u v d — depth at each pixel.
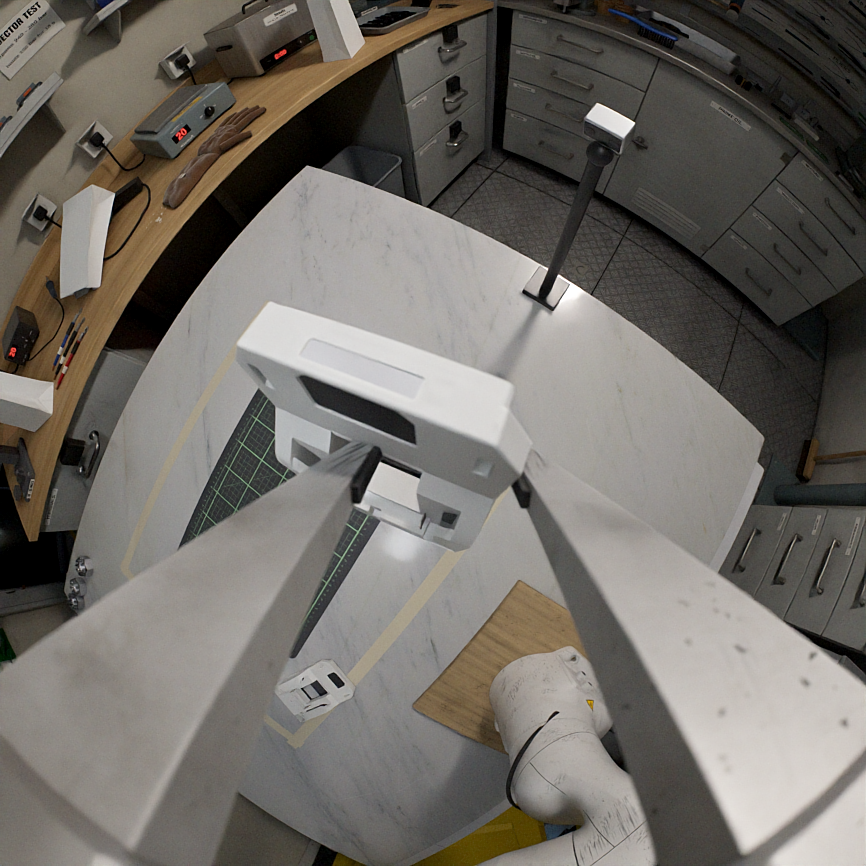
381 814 0.402
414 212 0.564
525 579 0.461
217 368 0.552
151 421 0.553
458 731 0.419
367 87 0.788
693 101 0.621
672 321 1.286
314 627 0.472
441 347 0.520
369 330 0.535
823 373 1.163
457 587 0.468
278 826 0.798
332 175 0.599
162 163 0.553
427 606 0.467
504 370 0.507
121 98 0.415
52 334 0.510
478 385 0.068
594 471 0.475
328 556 0.056
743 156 0.664
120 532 0.528
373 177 1.245
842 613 0.402
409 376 0.069
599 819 0.135
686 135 0.766
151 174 0.551
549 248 1.379
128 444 0.553
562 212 1.404
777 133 0.482
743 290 1.175
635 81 0.694
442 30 0.630
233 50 0.472
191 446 0.536
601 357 0.498
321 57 0.568
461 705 0.427
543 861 0.112
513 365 0.507
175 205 0.497
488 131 1.280
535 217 1.409
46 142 0.306
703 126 0.682
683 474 0.460
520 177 1.453
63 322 0.508
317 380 0.072
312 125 1.092
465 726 0.419
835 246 0.603
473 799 0.399
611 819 0.128
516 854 0.132
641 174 1.072
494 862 0.129
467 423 0.065
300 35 0.536
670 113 0.728
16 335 0.445
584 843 0.116
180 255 1.021
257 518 0.052
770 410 1.182
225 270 0.586
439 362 0.070
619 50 0.609
